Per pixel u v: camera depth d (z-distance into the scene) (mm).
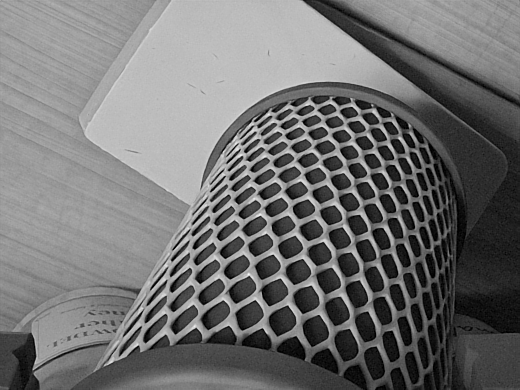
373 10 347
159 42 294
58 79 328
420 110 315
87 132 294
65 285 340
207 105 300
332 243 169
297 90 232
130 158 298
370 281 164
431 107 315
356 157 203
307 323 146
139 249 344
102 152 335
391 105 229
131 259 344
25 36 323
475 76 361
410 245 185
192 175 302
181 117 299
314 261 162
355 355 144
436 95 358
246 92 302
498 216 371
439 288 183
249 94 302
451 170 232
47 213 335
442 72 357
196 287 155
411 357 156
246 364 129
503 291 377
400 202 196
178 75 296
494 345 149
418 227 191
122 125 295
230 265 162
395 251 175
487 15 357
